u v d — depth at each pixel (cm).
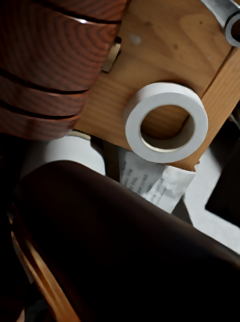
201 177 84.2
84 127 39.7
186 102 38.6
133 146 39.3
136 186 42.2
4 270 39.3
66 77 30.2
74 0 28.0
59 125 32.1
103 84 38.4
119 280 7.6
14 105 30.1
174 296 6.7
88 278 8.3
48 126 31.6
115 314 7.1
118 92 39.0
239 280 6.7
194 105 38.9
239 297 6.3
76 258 9.1
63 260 9.4
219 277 6.8
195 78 39.9
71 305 8.3
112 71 38.1
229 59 39.8
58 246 10.0
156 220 9.1
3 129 30.9
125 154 42.0
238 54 39.8
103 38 30.4
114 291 7.5
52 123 31.6
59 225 10.7
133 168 42.0
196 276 6.9
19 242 12.7
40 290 10.5
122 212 9.8
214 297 6.4
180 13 37.2
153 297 6.9
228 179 6.0
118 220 9.5
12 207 14.5
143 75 38.8
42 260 10.4
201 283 6.8
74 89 31.2
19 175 42.5
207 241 8.1
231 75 40.5
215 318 6.1
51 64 29.3
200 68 39.6
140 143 39.4
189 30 37.9
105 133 40.4
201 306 6.4
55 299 9.3
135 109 37.9
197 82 40.1
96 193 11.4
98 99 38.9
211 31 38.4
